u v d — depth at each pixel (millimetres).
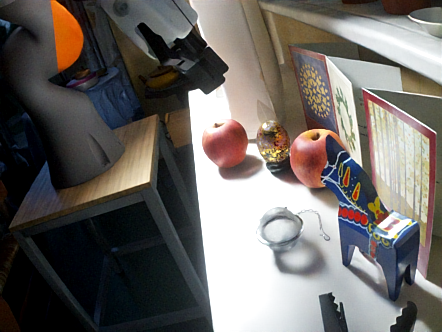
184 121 1359
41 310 1422
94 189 875
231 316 327
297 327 295
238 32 496
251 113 573
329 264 345
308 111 537
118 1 360
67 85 1710
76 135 899
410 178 271
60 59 836
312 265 351
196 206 1785
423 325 250
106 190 851
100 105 1678
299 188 465
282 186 480
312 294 321
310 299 317
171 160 1267
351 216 293
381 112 285
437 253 305
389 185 316
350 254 324
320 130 438
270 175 510
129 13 357
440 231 317
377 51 324
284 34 831
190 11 421
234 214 460
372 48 332
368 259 333
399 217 270
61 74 2854
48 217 842
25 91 822
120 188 838
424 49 246
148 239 1438
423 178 250
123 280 1471
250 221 439
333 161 293
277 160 488
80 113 900
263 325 308
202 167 585
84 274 1570
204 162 597
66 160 907
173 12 380
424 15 293
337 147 287
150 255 1566
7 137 3133
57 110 864
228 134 521
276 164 493
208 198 507
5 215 1061
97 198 833
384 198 337
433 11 294
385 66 340
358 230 287
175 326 1195
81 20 2524
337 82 382
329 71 411
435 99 256
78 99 904
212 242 427
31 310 1435
